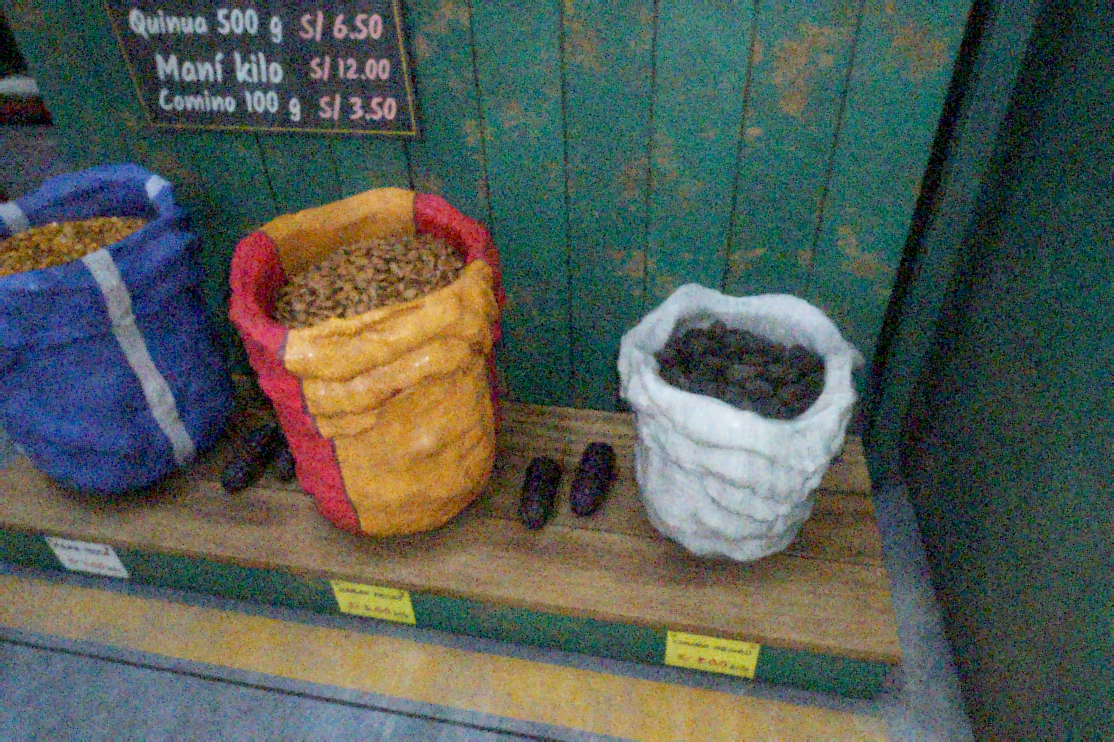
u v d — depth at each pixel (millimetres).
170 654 985
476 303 801
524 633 958
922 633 973
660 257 1097
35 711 925
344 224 982
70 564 1082
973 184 871
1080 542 671
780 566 925
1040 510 750
